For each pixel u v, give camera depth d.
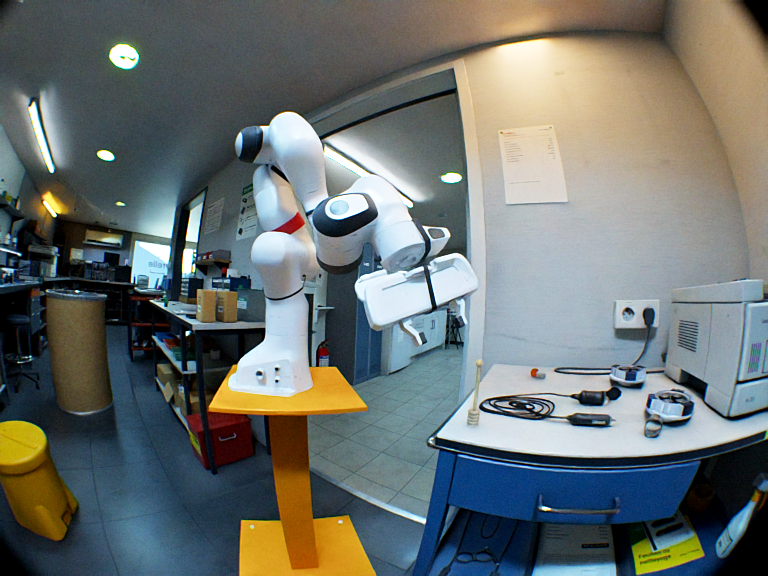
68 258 3.276
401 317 0.392
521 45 0.737
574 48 0.600
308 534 0.555
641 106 0.474
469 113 0.867
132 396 1.541
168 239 5.510
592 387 0.427
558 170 0.684
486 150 0.836
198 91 1.120
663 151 0.445
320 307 2.875
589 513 0.158
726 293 0.159
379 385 2.919
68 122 0.872
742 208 0.228
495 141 0.817
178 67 0.883
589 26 0.518
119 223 3.879
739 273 0.252
